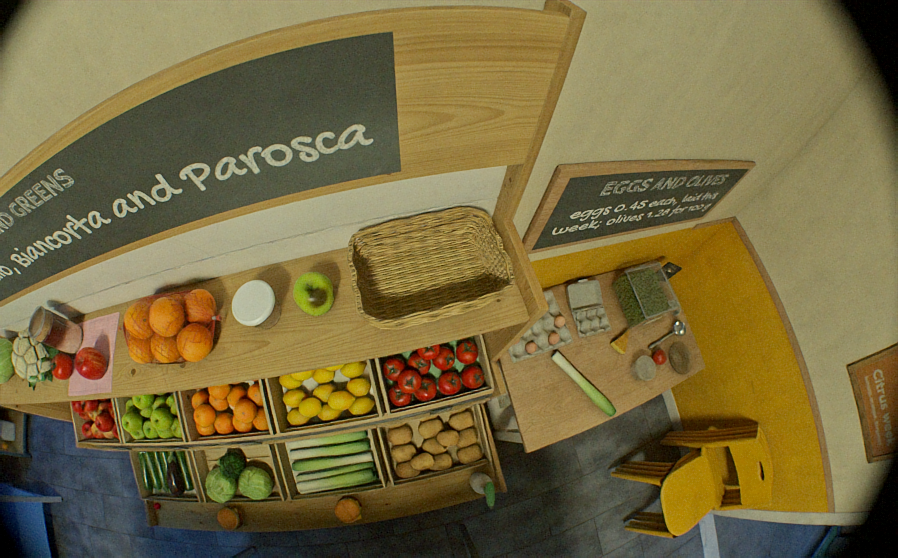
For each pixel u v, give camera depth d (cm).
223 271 58.9
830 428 60.0
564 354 112.0
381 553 140.4
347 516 98.8
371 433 109.0
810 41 26.3
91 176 24.6
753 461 90.5
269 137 31.7
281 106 28.8
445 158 42.6
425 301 58.5
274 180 37.6
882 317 40.3
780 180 82.7
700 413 147.7
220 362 52.0
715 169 66.6
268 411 81.0
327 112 31.3
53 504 108.4
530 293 55.9
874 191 39.1
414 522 150.1
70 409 69.3
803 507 62.8
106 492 129.9
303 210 50.8
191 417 79.8
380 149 38.3
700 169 65.5
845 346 57.8
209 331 54.5
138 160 26.6
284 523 101.7
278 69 25.0
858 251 50.5
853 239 52.3
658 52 35.8
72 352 47.4
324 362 53.3
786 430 85.0
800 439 75.7
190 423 78.3
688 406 158.5
